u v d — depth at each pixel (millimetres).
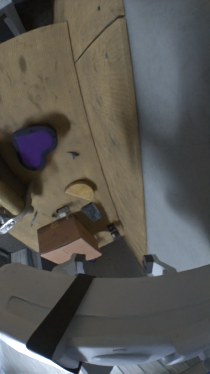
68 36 239
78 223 615
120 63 120
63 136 424
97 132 376
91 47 162
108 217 799
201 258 150
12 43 160
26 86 270
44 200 513
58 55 265
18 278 57
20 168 390
